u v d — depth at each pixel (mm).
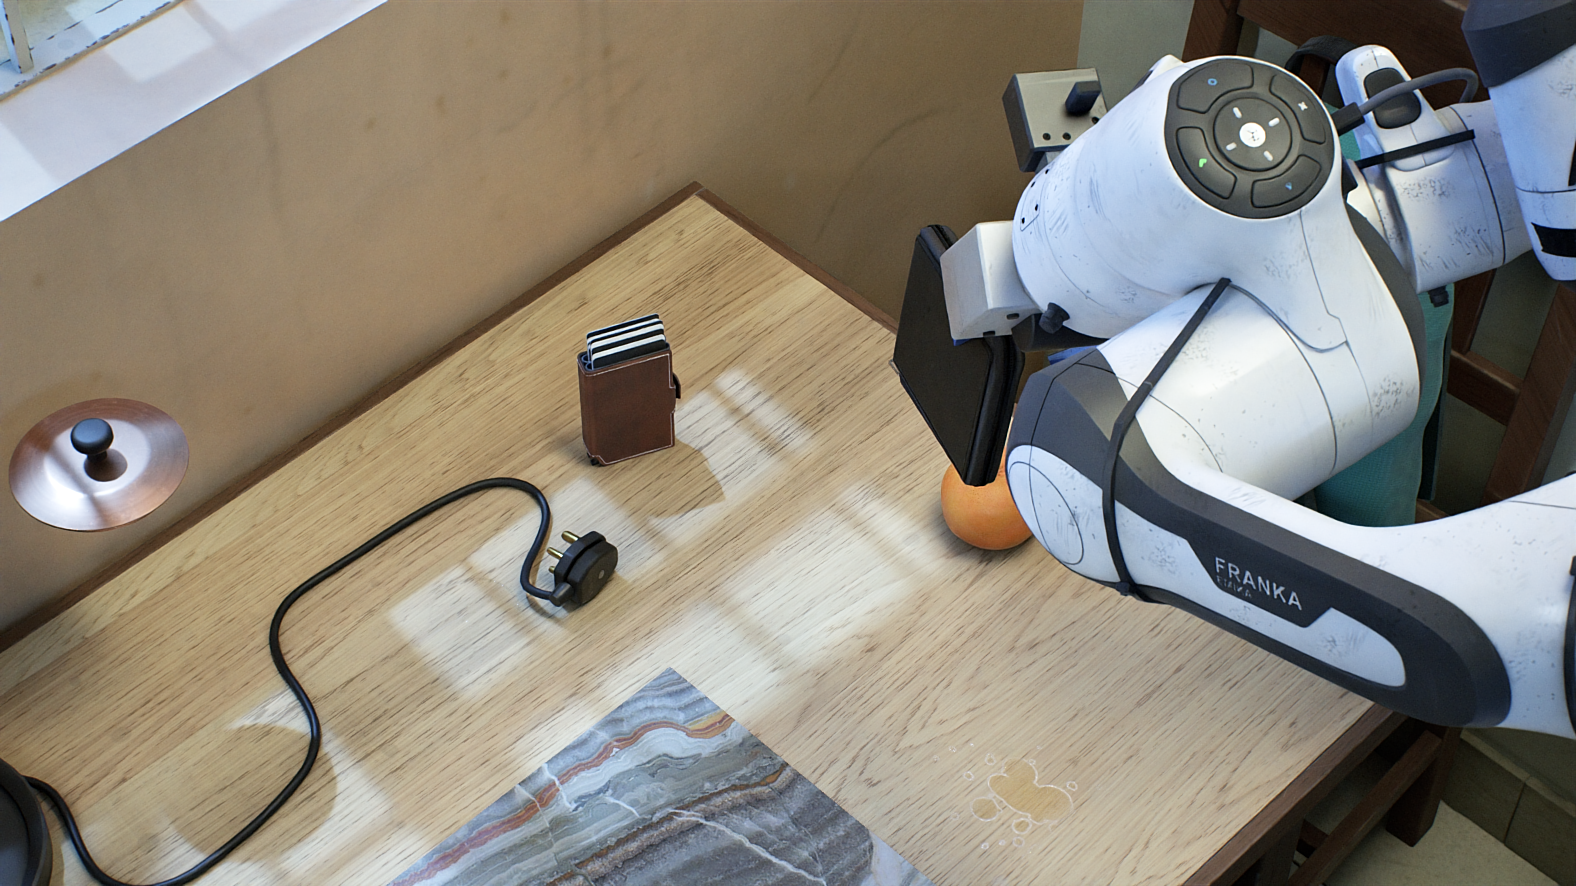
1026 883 1640
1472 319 2150
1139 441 1070
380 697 1729
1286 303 1093
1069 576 1799
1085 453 1077
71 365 1690
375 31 1726
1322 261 1088
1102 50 2382
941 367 1457
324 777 1688
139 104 1651
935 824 1668
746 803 1676
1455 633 957
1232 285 1121
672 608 1779
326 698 1728
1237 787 1687
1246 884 1839
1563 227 1322
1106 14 2353
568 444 1875
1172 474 1057
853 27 2123
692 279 1983
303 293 1814
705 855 1650
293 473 1855
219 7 1713
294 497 1841
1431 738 2422
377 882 1637
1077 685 1739
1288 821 1689
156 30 1697
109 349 1707
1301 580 1002
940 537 1821
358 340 1884
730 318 1957
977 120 2342
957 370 1437
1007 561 1807
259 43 1690
